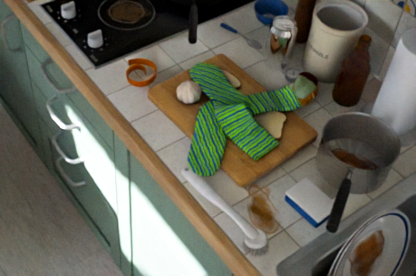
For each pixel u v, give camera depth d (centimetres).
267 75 148.5
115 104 138.4
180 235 141.6
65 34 152.3
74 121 169.4
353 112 130.4
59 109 176.6
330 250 116.9
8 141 245.0
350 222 121.4
